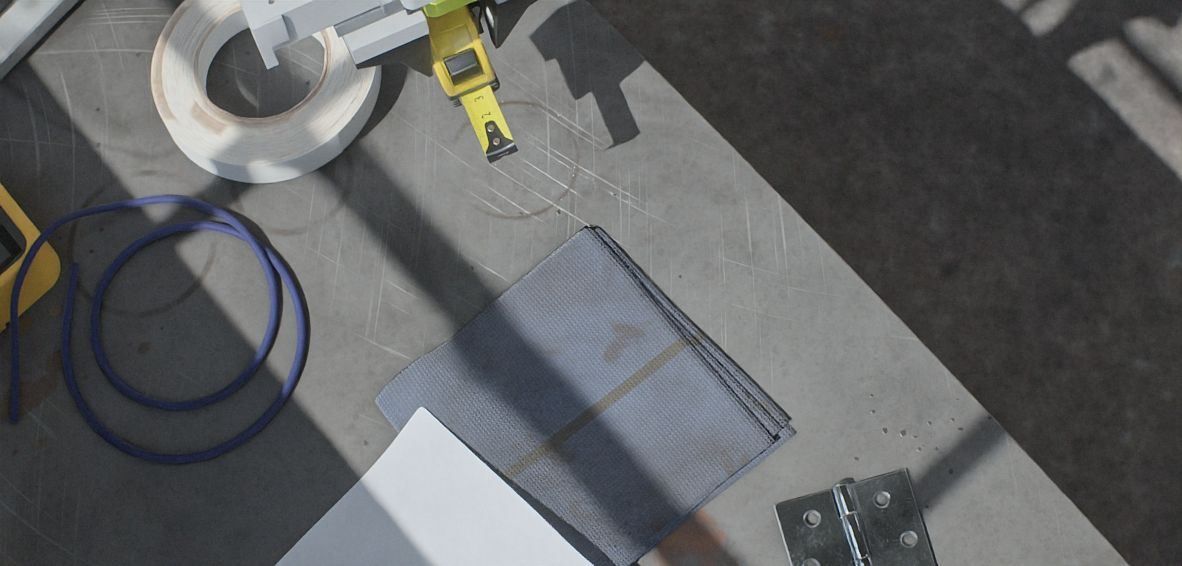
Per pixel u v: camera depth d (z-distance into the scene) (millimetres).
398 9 733
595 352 888
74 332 902
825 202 1898
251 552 859
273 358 895
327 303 906
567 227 919
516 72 953
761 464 873
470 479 855
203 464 875
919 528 856
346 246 917
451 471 859
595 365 886
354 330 900
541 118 942
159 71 928
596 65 954
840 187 1904
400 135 940
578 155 934
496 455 859
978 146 1921
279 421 883
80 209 907
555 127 940
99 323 903
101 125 945
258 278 911
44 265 895
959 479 868
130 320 904
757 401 881
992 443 874
